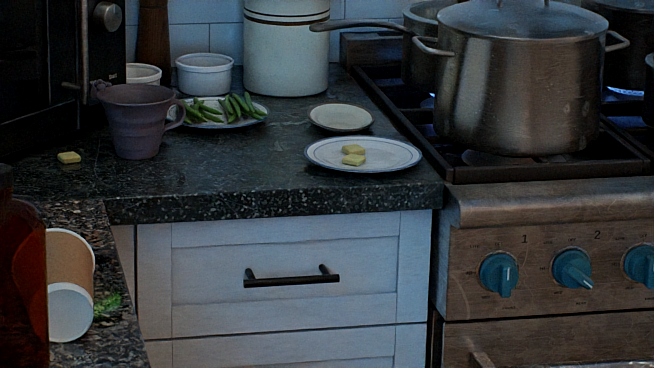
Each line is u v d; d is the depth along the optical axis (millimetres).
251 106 2494
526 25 2321
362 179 2273
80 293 1726
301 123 2515
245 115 2526
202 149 2383
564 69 2320
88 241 2027
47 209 2131
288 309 2324
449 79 2376
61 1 2322
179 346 2306
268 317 2321
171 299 2291
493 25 2325
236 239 2275
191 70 2626
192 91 2641
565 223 2263
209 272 2290
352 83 2736
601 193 2267
